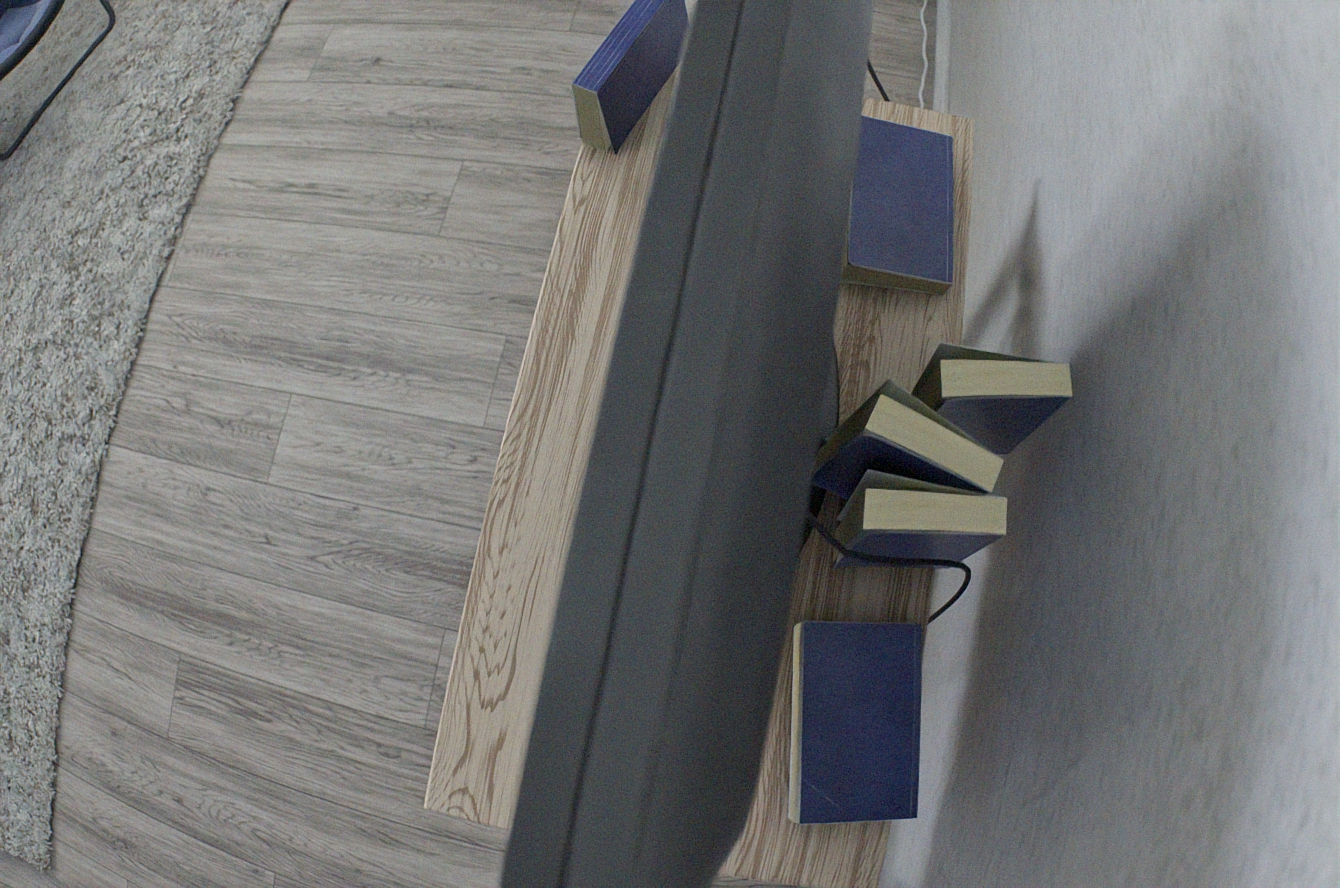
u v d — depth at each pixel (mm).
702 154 375
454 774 816
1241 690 388
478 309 1745
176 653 1582
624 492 338
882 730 780
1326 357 357
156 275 1795
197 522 1653
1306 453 369
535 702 319
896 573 852
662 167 374
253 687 1562
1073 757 599
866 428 692
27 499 1669
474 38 1932
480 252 1778
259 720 1545
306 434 1692
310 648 1580
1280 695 347
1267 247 429
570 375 918
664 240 365
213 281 1795
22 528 1640
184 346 1757
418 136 1863
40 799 1480
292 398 1713
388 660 1571
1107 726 554
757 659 364
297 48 1962
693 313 356
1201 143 528
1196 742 422
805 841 788
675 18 955
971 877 747
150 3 2052
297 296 1773
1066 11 885
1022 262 1013
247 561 1628
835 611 845
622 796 308
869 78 1860
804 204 389
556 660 322
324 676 1566
